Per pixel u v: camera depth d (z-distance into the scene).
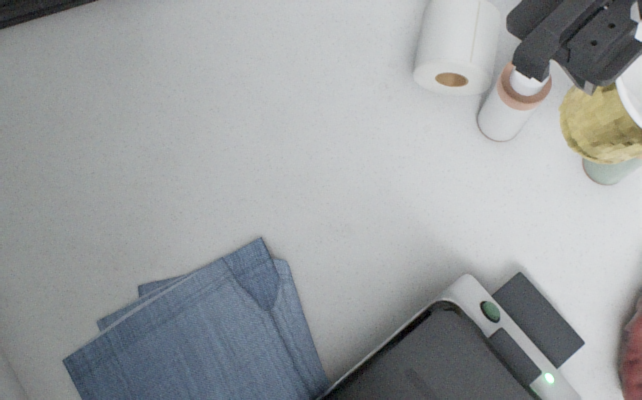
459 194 0.604
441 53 0.570
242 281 0.582
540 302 0.549
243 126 0.622
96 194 0.608
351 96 0.627
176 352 0.564
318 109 0.625
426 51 0.581
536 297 0.550
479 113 0.610
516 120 0.563
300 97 0.628
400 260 0.591
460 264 0.590
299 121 0.622
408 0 0.650
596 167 0.583
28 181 0.612
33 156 0.617
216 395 0.554
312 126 0.621
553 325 0.545
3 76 0.636
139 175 0.612
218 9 0.650
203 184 0.609
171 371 0.560
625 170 0.561
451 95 0.625
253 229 0.599
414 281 0.587
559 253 0.591
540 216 0.599
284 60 0.637
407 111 0.623
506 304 0.549
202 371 0.561
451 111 0.623
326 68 0.634
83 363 0.571
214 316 0.573
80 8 0.652
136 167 0.614
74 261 0.594
